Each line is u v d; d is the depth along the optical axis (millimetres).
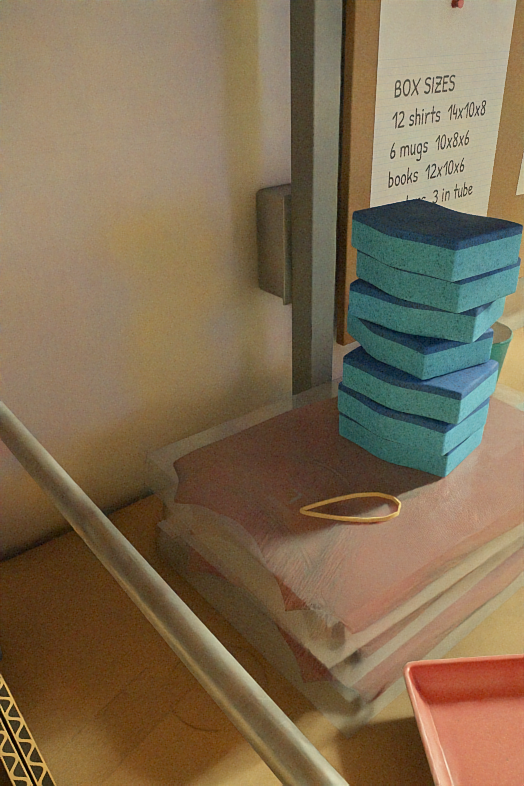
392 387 482
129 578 140
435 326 467
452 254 408
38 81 474
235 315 667
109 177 533
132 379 619
